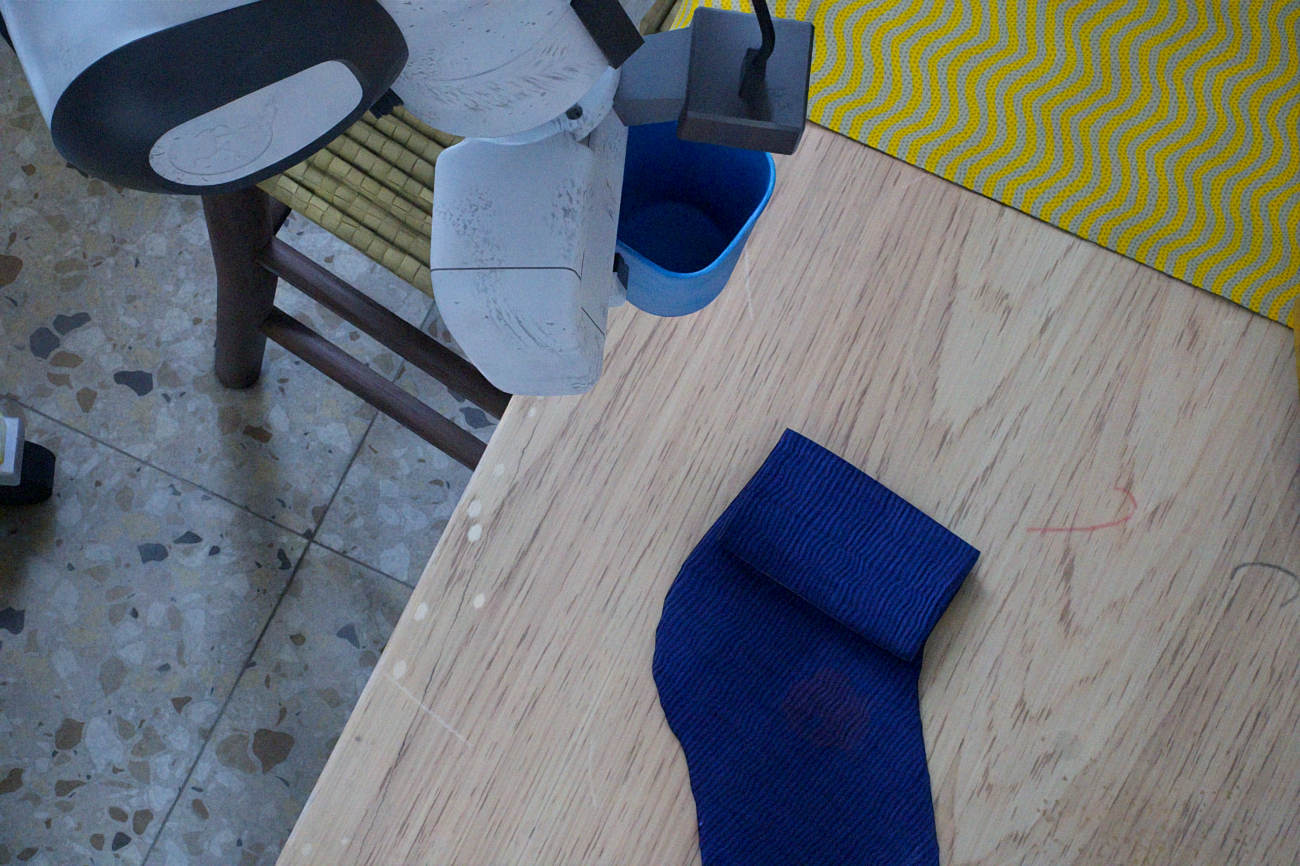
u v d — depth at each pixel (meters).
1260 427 1.519
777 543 1.482
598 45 1.214
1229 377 1.525
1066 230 1.540
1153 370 1.525
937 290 1.530
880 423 1.512
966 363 1.521
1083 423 1.516
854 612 1.475
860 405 1.514
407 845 1.451
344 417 2.280
